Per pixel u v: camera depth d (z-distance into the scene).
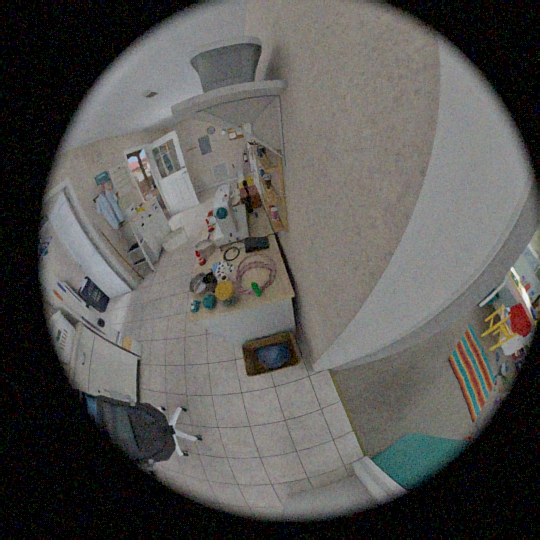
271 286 0.738
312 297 0.496
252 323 0.829
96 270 0.969
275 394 0.870
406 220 0.096
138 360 0.841
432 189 0.057
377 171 0.111
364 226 0.155
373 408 0.683
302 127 0.221
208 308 0.630
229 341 0.955
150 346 1.024
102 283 1.134
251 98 0.246
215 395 0.822
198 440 0.466
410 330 0.104
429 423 0.372
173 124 2.509
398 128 0.070
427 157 0.060
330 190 0.207
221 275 0.799
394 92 0.054
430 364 0.778
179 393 0.757
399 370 0.851
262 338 1.078
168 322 1.276
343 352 0.272
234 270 0.823
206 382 0.893
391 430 0.487
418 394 0.630
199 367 0.983
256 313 0.755
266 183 0.579
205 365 1.006
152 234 1.898
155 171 2.351
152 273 1.819
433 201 0.059
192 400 0.742
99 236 0.885
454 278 0.055
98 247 0.884
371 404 0.712
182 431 0.483
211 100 0.185
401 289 0.101
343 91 0.098
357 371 0.940
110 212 0.944
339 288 0.263
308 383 0.925
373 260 0.153
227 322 0.740
